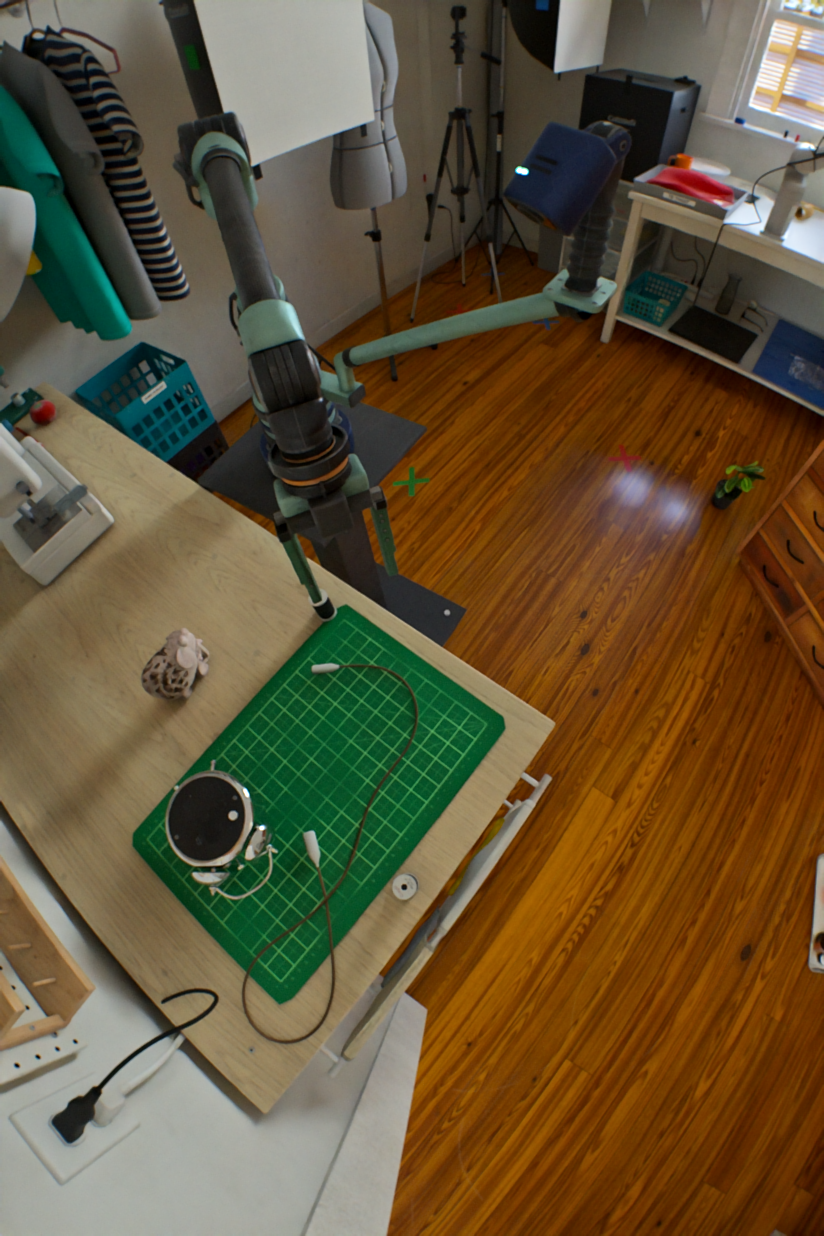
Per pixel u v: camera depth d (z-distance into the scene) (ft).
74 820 1.937
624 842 4.373
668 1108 3.312
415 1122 3.389
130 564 2.531
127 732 2.114
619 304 7.037
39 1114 0.891
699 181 5.339
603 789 4.601
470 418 6.861
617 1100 3.384
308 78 2.886
